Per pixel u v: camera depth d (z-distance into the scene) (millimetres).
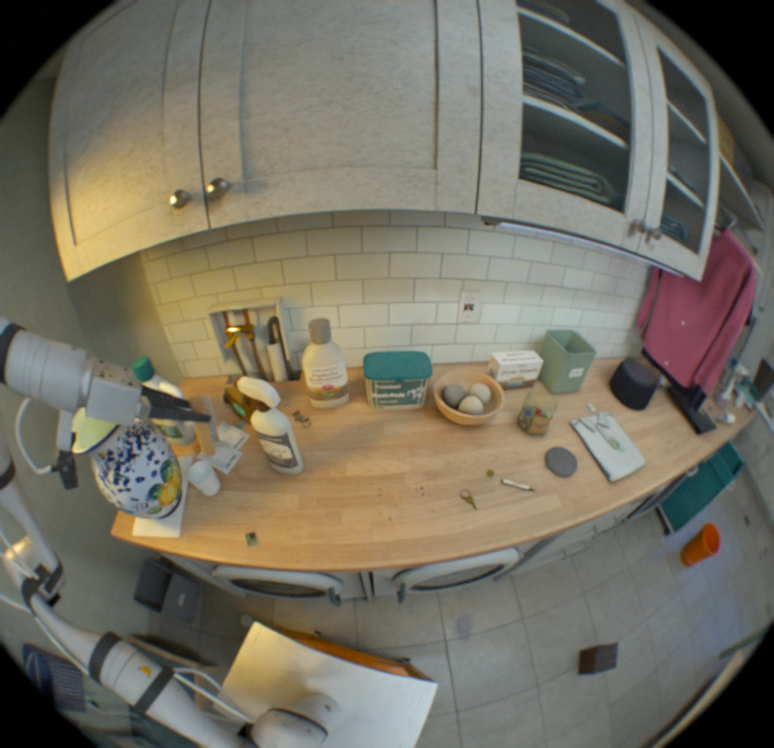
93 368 214
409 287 822
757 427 982
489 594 1092
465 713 601
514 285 834
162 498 455
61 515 496
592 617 854
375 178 369
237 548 492
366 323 886
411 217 691
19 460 348
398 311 869
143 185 303
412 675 531
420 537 534
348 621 1017
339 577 798
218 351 891
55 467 179
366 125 317
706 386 552
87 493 679
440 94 279
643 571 950
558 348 812
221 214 370
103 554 657
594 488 582
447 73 253
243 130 293
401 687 369
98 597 511
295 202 380
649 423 738
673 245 415
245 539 511
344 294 819
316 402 812
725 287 406
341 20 179
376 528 552
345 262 758
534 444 715
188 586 943
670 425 717
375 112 304
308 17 166
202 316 802
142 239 360
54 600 109
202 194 341
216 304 779
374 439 744
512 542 508
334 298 824
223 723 451
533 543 815
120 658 109
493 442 728
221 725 436
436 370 976
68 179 217
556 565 1151
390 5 159
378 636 959
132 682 91
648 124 231
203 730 94
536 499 583
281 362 892
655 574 897
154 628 746
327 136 323
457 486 629
